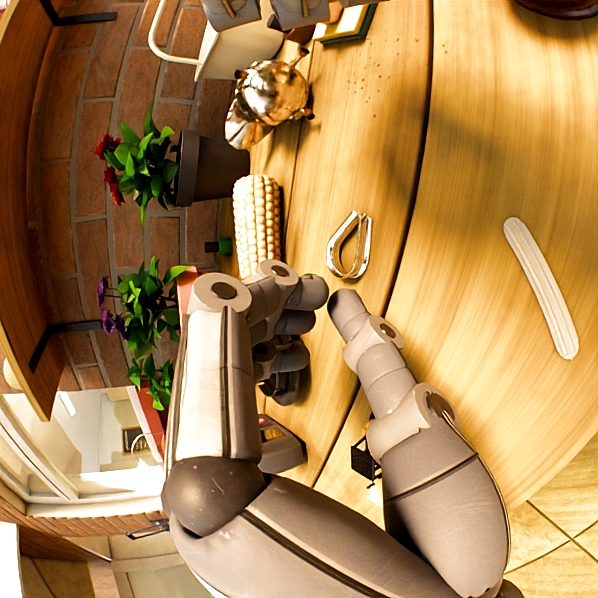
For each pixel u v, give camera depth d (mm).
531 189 69
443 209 111
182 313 315
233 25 53
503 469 79
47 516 521
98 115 290
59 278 370
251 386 51
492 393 92
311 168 207
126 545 1127
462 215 102
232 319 61
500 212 85
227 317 61
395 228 140
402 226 137
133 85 295
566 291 62
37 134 239
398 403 67
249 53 228
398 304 144
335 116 170
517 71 54
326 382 215
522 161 70
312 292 95
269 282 82
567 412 57
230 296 67
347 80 150
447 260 113
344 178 173
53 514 551
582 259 54
